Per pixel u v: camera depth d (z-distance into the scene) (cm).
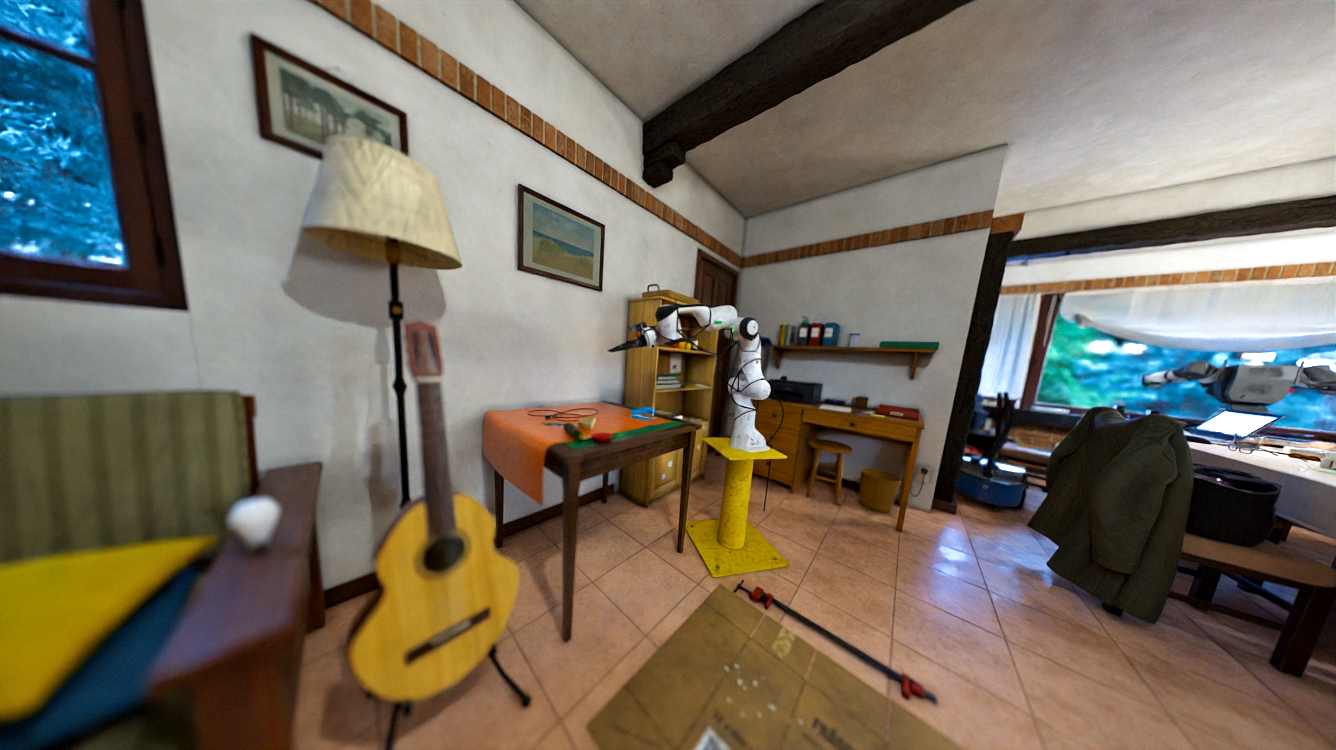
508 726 79.3
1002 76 144.2
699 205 244.2
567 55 147.1
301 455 99.9
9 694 35.1
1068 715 91.5
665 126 176.1
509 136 133.0
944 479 223.0
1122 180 210.4
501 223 135.6
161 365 79.0
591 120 161.6
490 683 89.1
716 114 156.2
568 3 126.6
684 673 95.4
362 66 97.9
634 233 196.0
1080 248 237.4
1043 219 251.3
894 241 223.4
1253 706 98.0
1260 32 119.7
